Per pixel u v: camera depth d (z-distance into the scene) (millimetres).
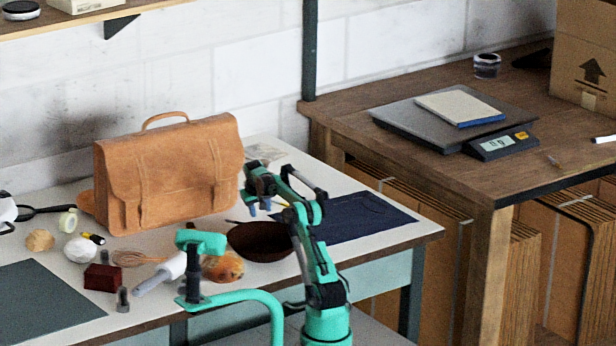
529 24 4751
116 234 3841
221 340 3547
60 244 3832
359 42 4447
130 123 4181
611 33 4099
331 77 4453
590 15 4140
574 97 4296
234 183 3931
